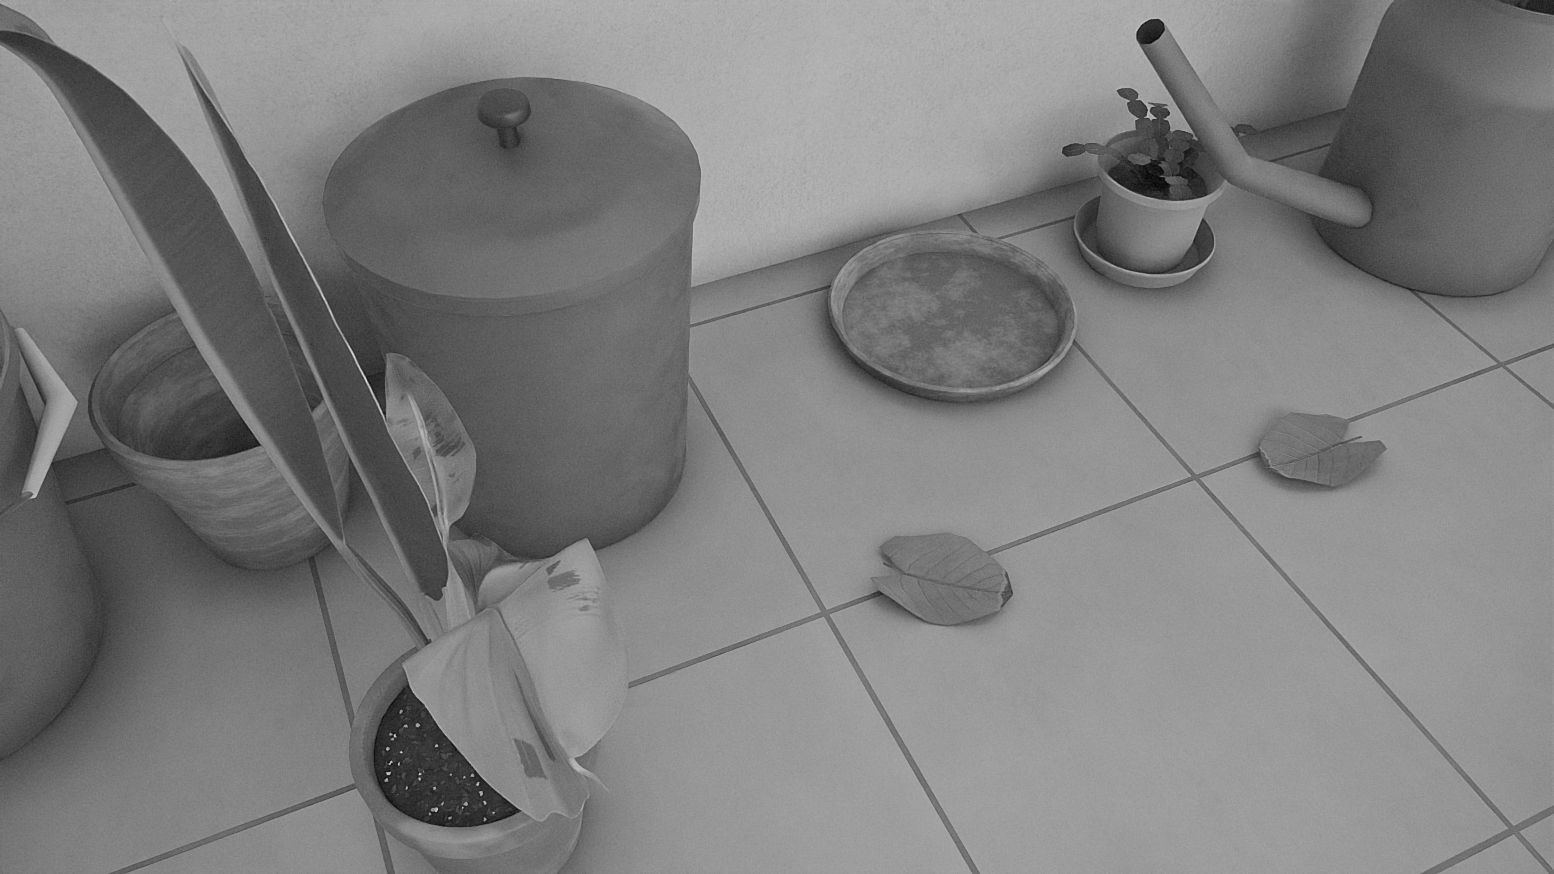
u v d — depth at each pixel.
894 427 1.057
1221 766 0.846
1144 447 1.046
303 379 0.956
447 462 0.692
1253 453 1.043
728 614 0.924
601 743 0.851
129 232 0.915
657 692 0.878
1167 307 1.168
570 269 0.755
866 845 0.804
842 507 0.996
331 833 0.804
